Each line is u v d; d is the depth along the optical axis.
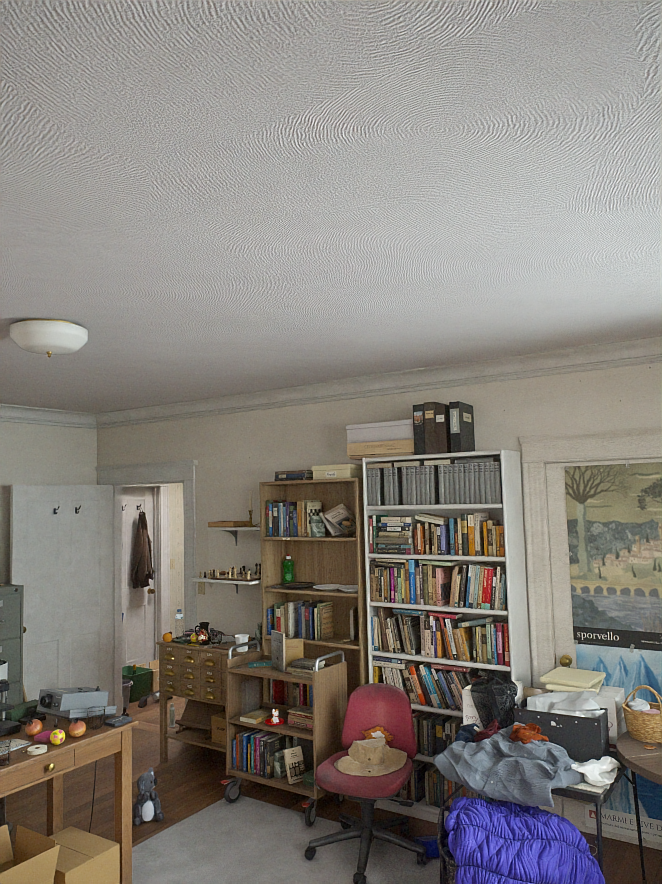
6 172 1.673
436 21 1.180
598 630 3.826
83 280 2.495
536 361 4.053
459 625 3.977
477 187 1.823
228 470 5.401
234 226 2.040
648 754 2.959
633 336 3.642
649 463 3.729
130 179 1.726
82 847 3.261
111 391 4.980
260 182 1.761
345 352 3.853
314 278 2.542
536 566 4.021
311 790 4.008
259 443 5.243
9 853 3.181
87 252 2.219
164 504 7.570
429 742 4.040
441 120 1.492
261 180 1.750
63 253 2.222
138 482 5.933
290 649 4.431
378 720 3.903
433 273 2.520
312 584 4.720
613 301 2.957
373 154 1.633
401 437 4.267
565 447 3.961
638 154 1.667
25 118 1.442
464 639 3.951
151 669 6.758
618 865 3.483
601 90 1.396
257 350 3.741
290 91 1.371
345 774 3.596
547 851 2.680
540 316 3.177
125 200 1.845
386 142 1.579
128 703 6.362
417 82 1.353
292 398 5.053
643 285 2.737
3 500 5.520
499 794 2.923
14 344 3.454
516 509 3.984
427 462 4.144
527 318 3.207
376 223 2.045
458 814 2.886
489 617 3.943
